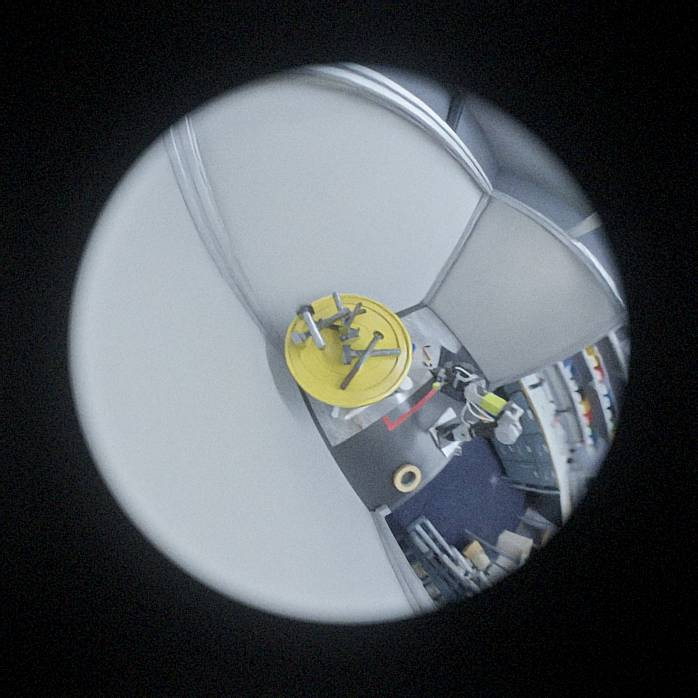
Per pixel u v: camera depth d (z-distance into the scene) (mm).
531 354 382
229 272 206
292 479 138
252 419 146
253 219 171
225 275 200
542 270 219
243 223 166
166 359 52
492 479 779
